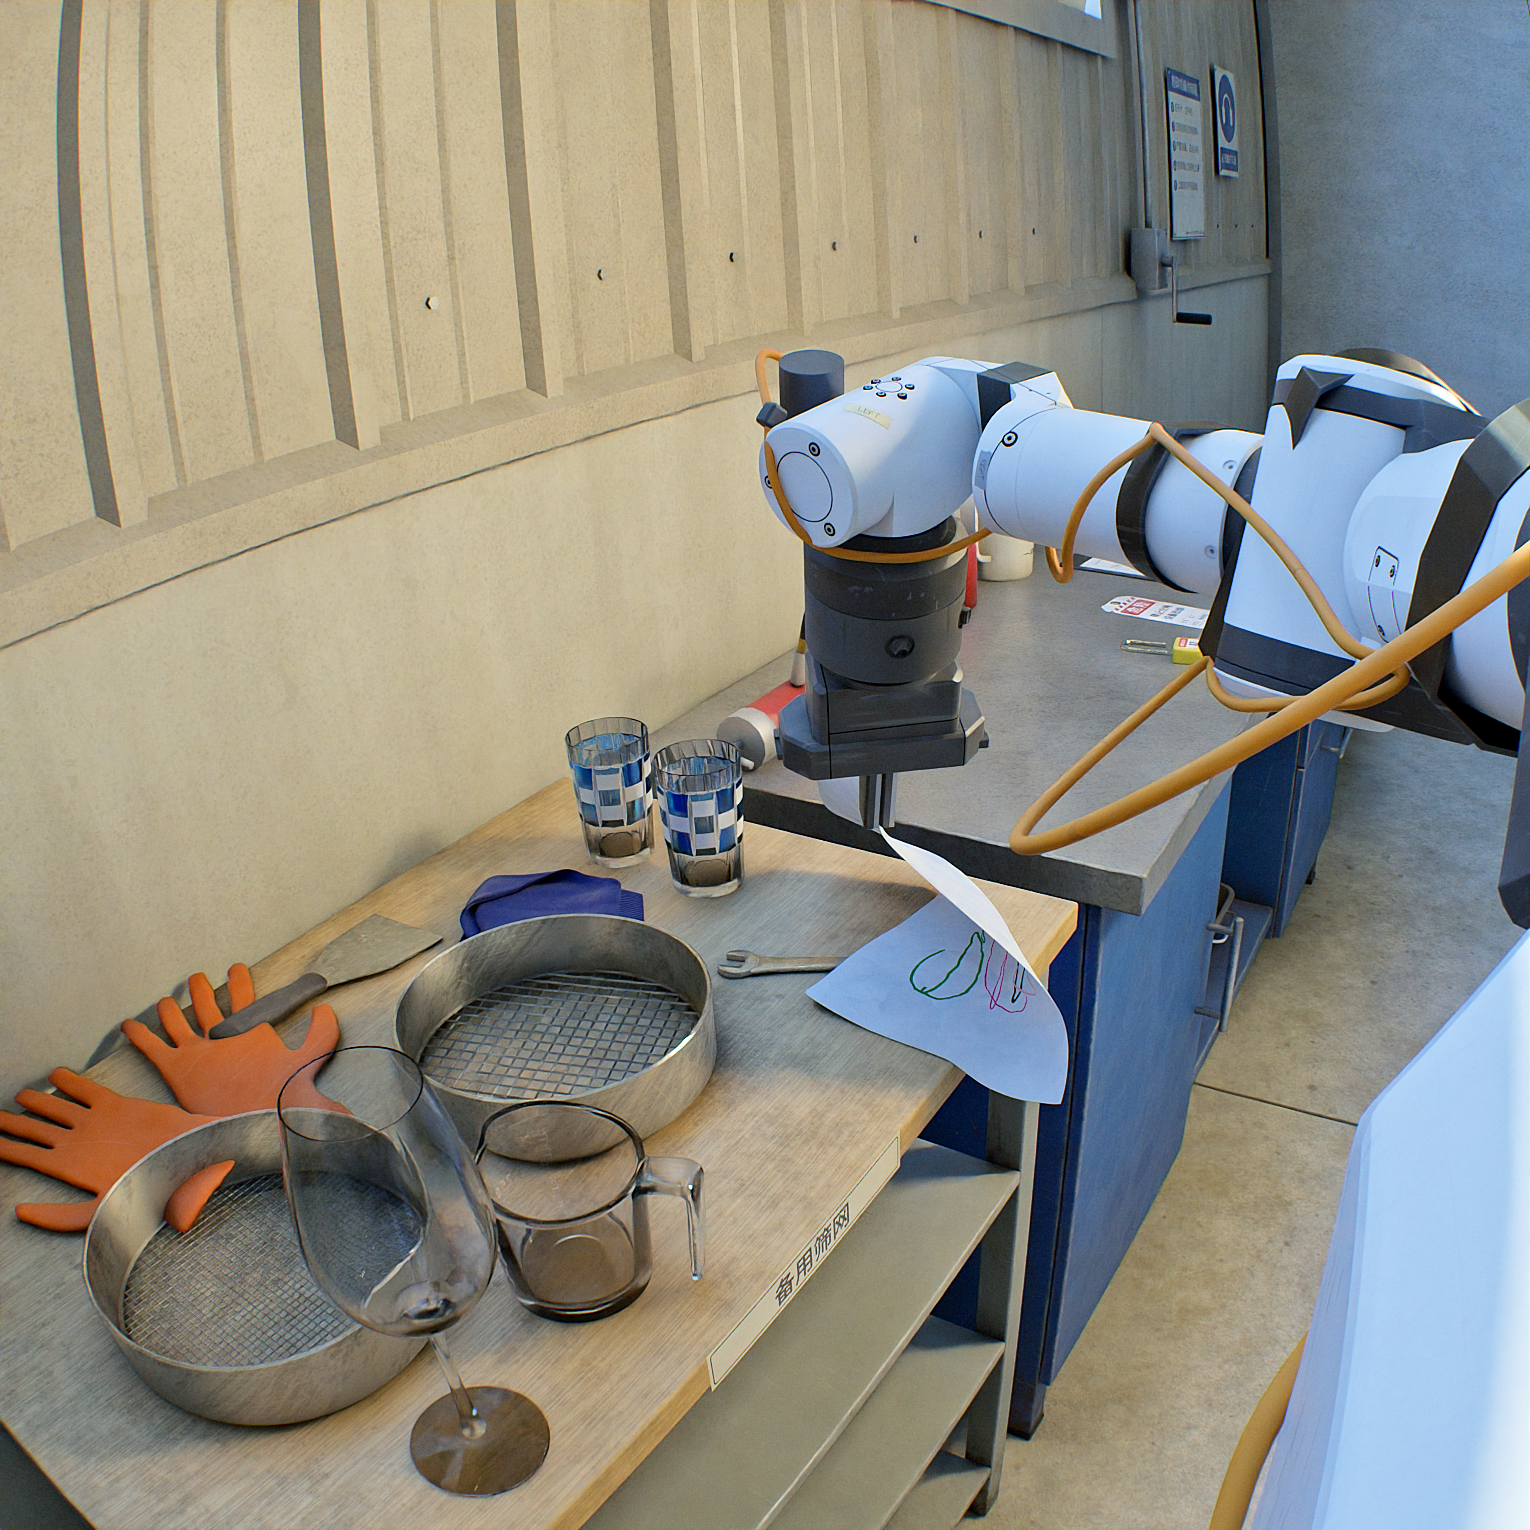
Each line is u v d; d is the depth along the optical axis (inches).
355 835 40.64
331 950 36.87
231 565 34.48
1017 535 22.48
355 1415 21.60
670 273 49.30
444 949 37.23
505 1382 22.56
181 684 33.78
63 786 30.89
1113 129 89.44
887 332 63.14
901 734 28.63
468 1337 23.64
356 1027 33.70
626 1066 31.80
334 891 40.25
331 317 35.79
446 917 38.91
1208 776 9.59
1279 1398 5.71
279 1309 24.13
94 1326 23.05
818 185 57.07
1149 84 95.58
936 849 43.60
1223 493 17.17
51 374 28.43
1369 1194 3.70
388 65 35.04
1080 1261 51.35
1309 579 14.84
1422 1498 2.34
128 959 33.58
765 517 57.80
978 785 46.10
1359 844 105.69
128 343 30.29
